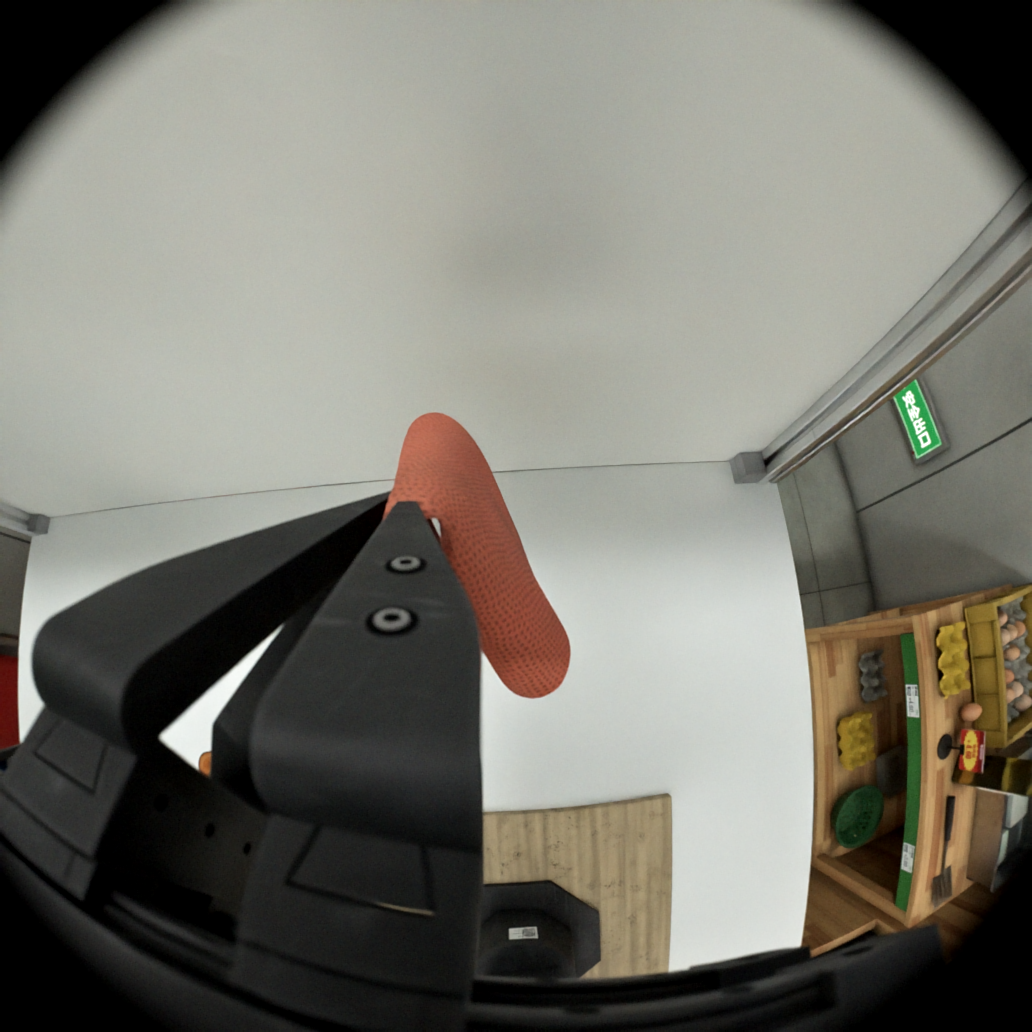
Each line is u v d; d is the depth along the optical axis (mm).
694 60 117
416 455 126
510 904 407
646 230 226
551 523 574
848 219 189
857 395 352
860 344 315
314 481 580
